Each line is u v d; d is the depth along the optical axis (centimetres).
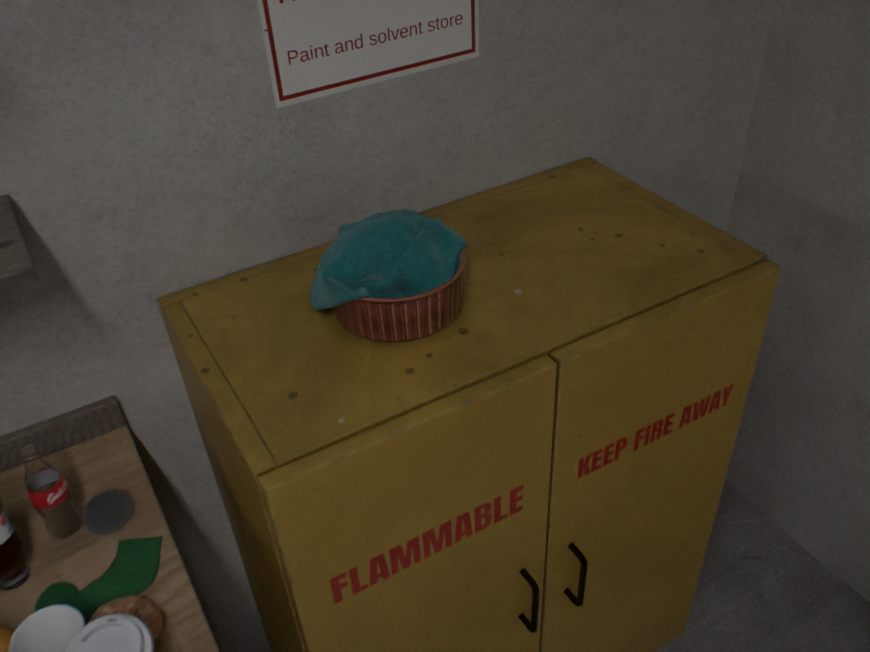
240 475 112.3
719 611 199.8
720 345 130.1
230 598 177.9
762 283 126.4
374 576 116.4
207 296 128.4
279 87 120.8
